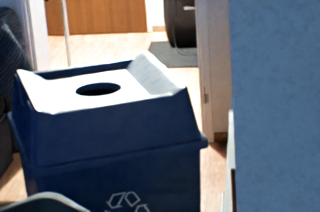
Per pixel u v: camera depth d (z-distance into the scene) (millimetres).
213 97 4134
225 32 4015
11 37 3799
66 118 2263
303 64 462
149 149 2326
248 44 461
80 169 2280
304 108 471
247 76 468
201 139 2371
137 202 2389
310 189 487
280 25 456
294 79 466
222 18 3993
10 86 3807
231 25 459
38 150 2258
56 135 2262
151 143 2339
